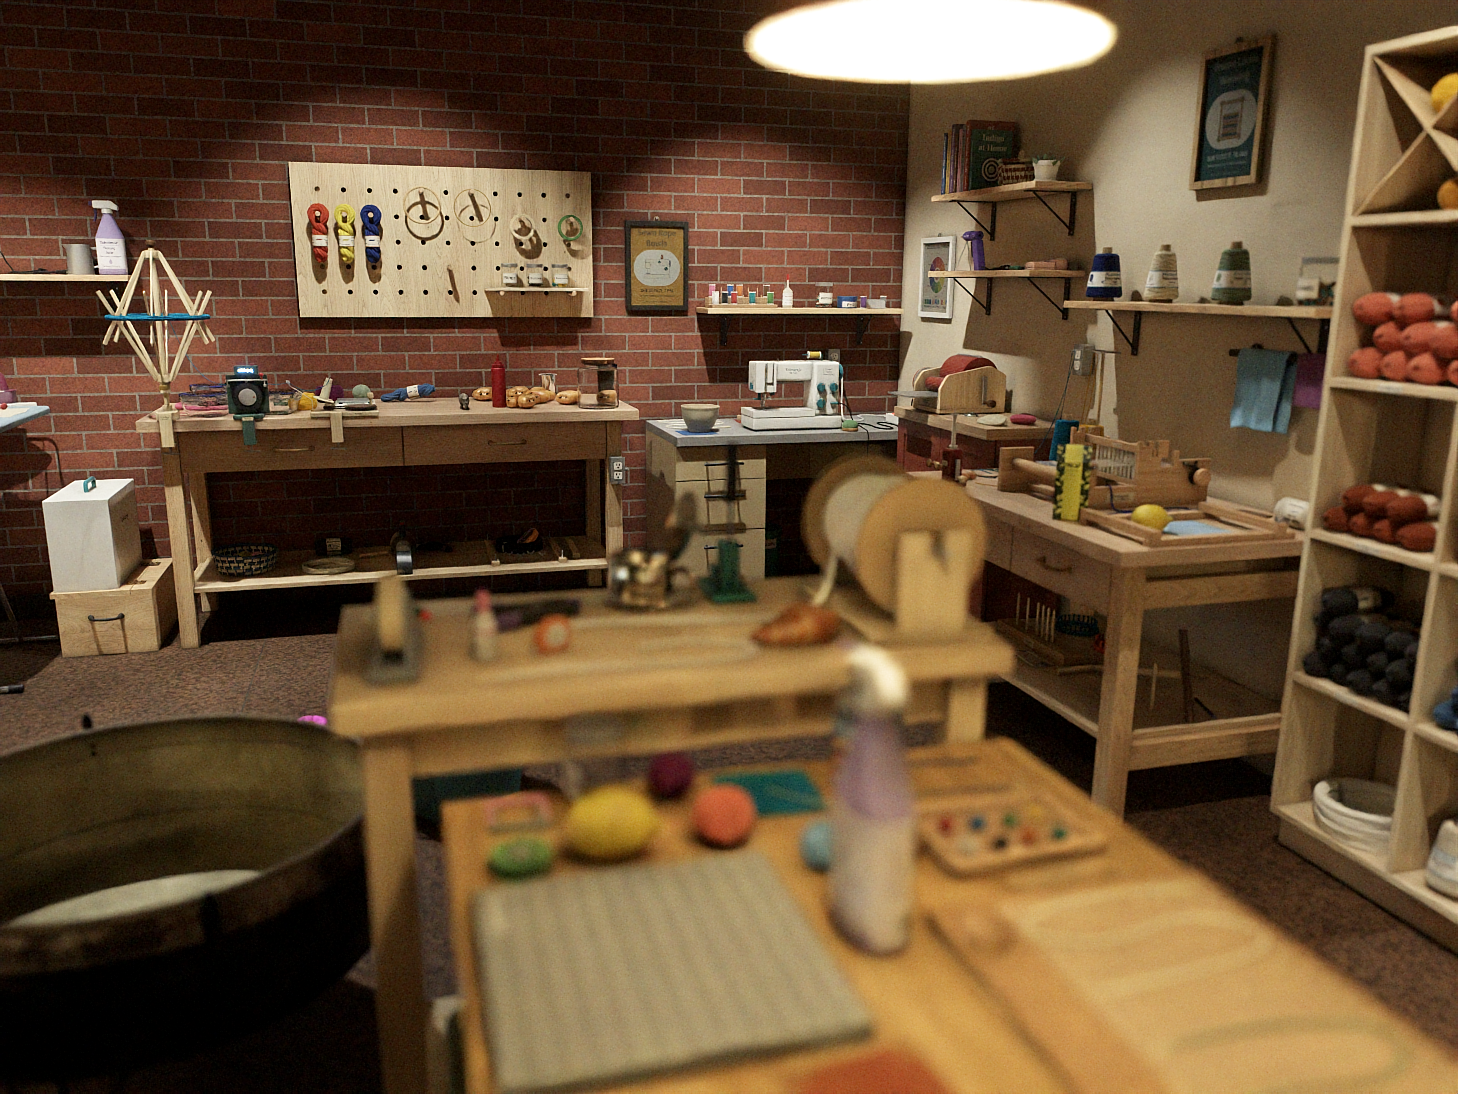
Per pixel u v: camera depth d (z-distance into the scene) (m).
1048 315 4.207
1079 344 3.945
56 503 4.077
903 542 1.554
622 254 4.993
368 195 4.624
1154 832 2.910
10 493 4.538
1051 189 3.917
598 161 4.878
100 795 2.270
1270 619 3.214
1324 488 2.639
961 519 1.616
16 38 4.207
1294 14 3.003
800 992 0.982
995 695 3.874
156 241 4.483
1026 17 0.944
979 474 3.748
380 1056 2.046
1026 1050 0.938
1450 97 2.276
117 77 4.323
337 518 4.908
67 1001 1.585
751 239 5.136
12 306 4.396
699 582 1.876
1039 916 1.108
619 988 0.985
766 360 5.282
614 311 5.039
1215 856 2.790
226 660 4.164
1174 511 3.084
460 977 1.031
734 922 1.089
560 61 4.747
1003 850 1.247
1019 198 4.337
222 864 2.255
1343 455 2.633
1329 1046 0.921
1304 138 2.995
